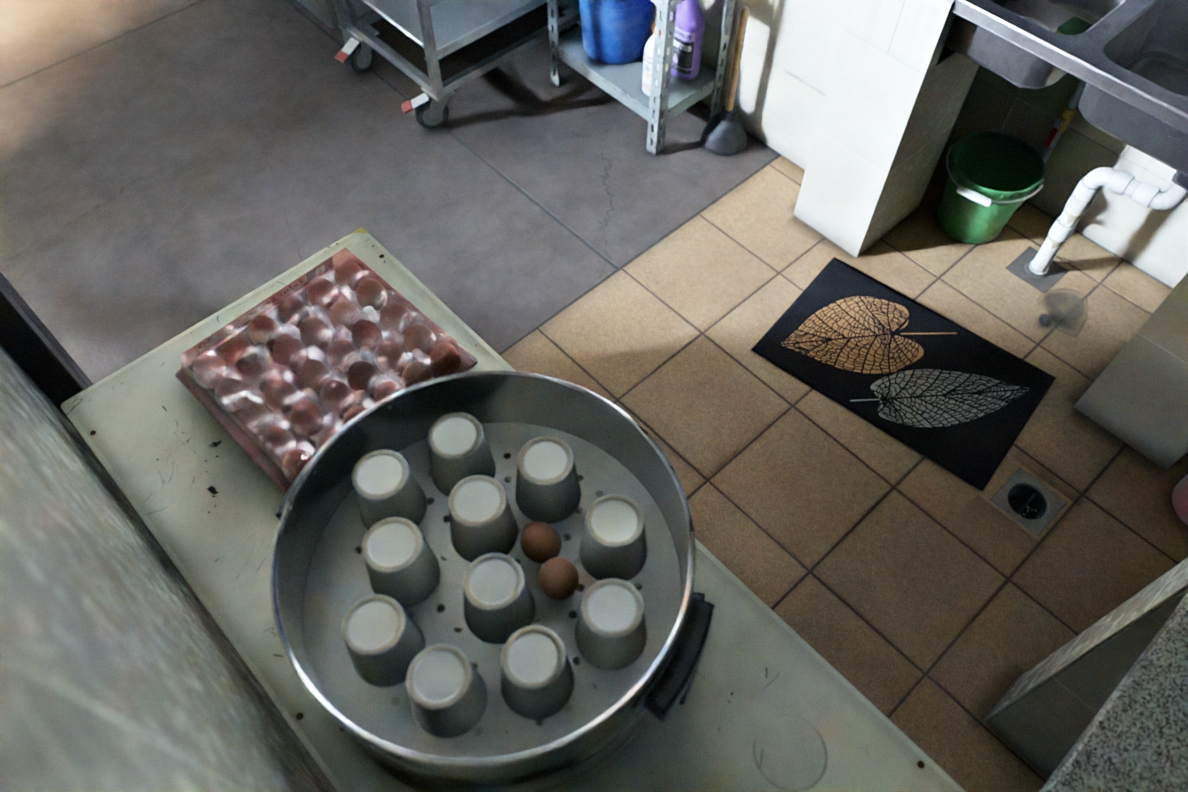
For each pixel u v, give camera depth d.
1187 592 1.161
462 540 0.947
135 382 1.255
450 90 2.564
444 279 2.345
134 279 2.336
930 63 1.901
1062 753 1.600
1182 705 0.984
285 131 2.656
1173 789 0.937
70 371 1.337
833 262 2.383
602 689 0.904
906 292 2.333
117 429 1.212
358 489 0.937
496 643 0.927
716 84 2.598
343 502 1.017
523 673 0.835
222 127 2.663
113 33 2.905
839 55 2.055
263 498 1.157
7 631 0.362
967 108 2.489
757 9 2.370
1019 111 2.379
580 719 0.888
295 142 2.630
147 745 0.434
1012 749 1.711
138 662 0.555
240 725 0.758
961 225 2.386
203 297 2.305
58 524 0.642
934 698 1.761
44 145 2.612
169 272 2.350
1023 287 2.345
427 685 0.828
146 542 1.130
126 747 0.399
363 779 0.972
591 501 1.020
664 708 0.831
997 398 2.148
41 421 1.017
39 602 0.440
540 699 0.848
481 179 2.552
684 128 2.678
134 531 1.092
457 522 0.923
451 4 2.629
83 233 2.424
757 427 2.102
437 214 2.475
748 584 1.888
